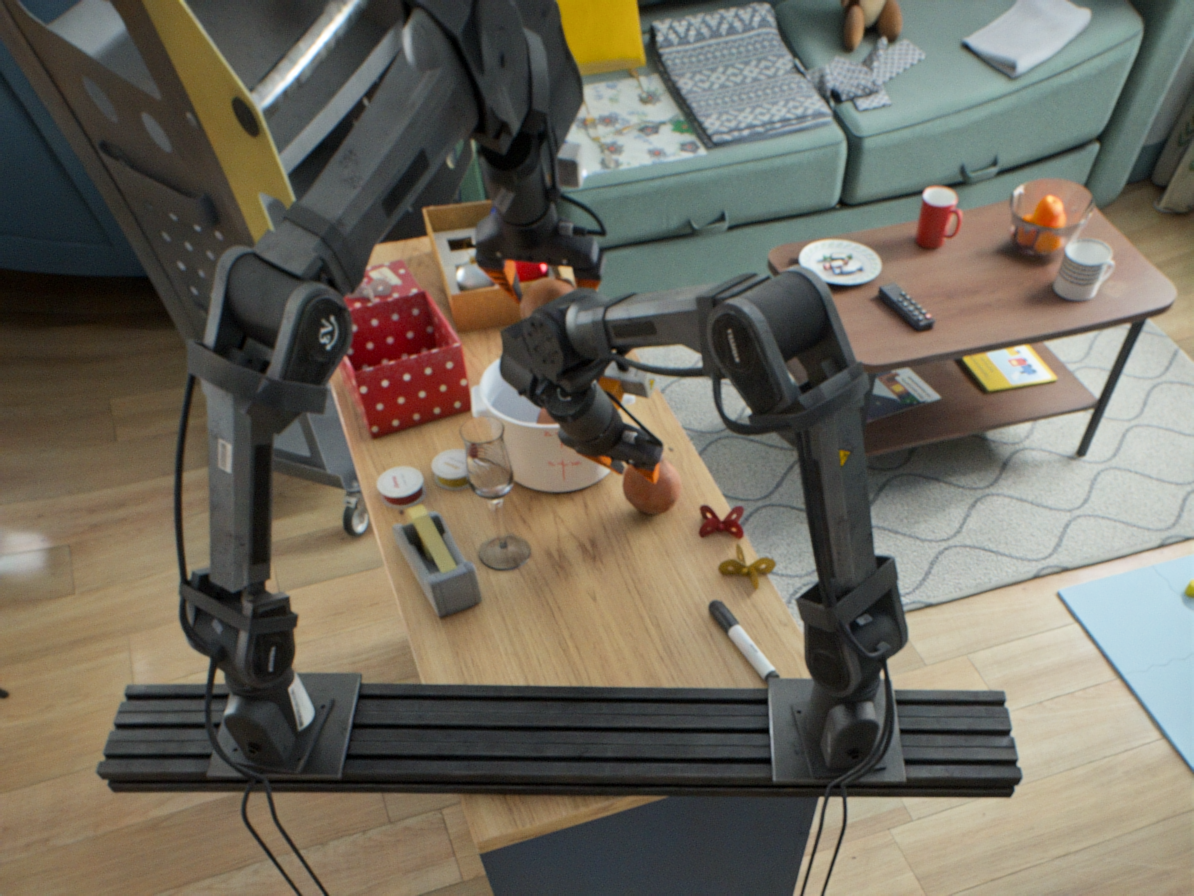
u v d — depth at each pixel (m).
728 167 2.473
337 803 1.986
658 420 1.294
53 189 2.519
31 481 2.441
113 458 2.498
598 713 0.997
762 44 2.676
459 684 1.010
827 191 2.613
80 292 2.816
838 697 0.901
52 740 2.048
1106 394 2.409
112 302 2.811
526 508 1.202
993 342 2.094
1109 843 1.988
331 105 1.881
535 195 0.853
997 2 2.776
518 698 1.009
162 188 1.778
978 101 2.614
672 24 2.644
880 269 2.192
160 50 1.641
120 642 2.187
